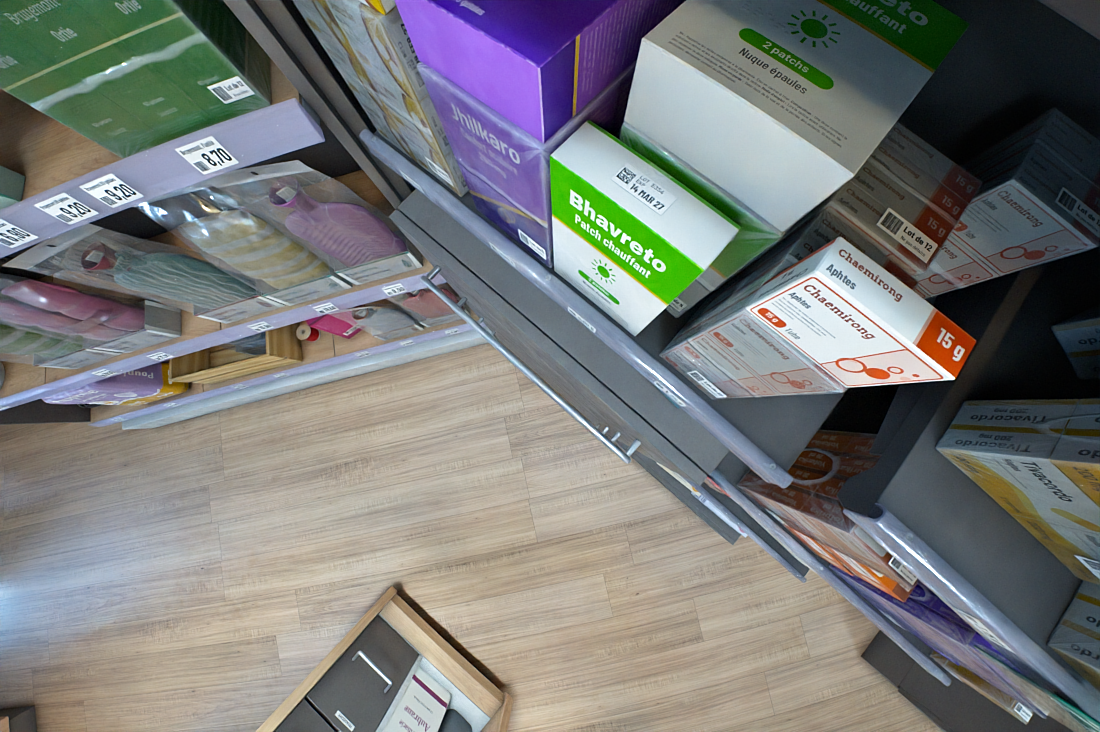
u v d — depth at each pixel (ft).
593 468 3.562
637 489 3.508
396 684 2.658
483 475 3.603
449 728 2.772
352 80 0.757
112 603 3.553
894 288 0.300
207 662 3.408
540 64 0.346
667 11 0.443
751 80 0.331
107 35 0.588
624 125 0.466
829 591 3.250
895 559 0.810
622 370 1.131
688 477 1.090
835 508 0.922
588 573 3.400
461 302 1.856
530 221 0.716
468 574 3.451
